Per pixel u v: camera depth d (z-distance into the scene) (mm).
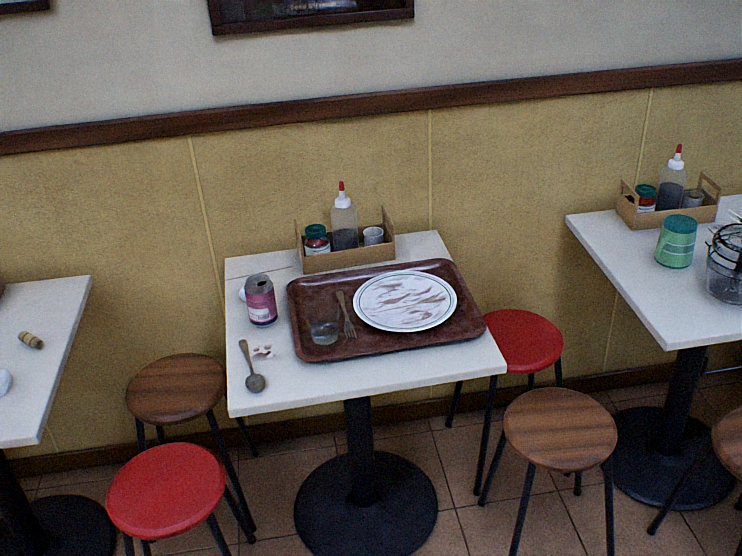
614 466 2151
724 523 1982
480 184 1934
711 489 2060
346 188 1876
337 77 1712
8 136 1638
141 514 1544
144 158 1741
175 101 1680
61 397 2102
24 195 1742
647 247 1830
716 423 1693
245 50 1642
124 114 1677
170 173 1773
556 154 1920
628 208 1905
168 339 2049
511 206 1988
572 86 1798
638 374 2428
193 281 1956
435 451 2259
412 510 2052
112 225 1825
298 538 2012
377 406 2327
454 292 1661
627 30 1762
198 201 1827
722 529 1966
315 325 1506
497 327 2033
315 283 1742
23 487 2205
